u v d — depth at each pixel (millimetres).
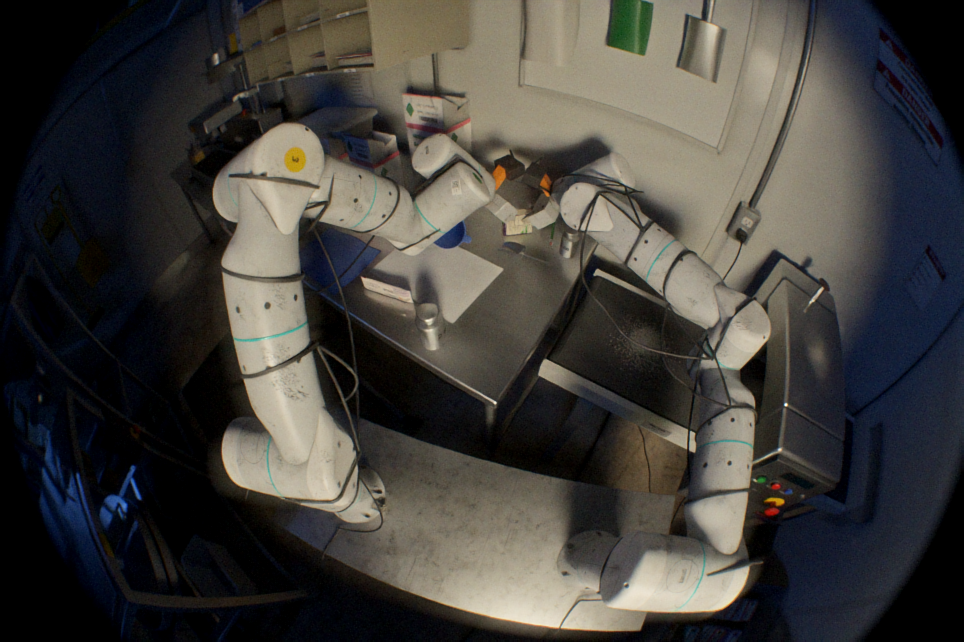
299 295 353
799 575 580
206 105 1659
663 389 810
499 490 725
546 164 1075
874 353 617
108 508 389
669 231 989
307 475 353
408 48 646
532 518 683
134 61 645
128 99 843
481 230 1002
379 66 616
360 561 599
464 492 721
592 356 871
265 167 267
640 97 712
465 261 924
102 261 1238
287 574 946
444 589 573
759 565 907
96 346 727
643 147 837
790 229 689
